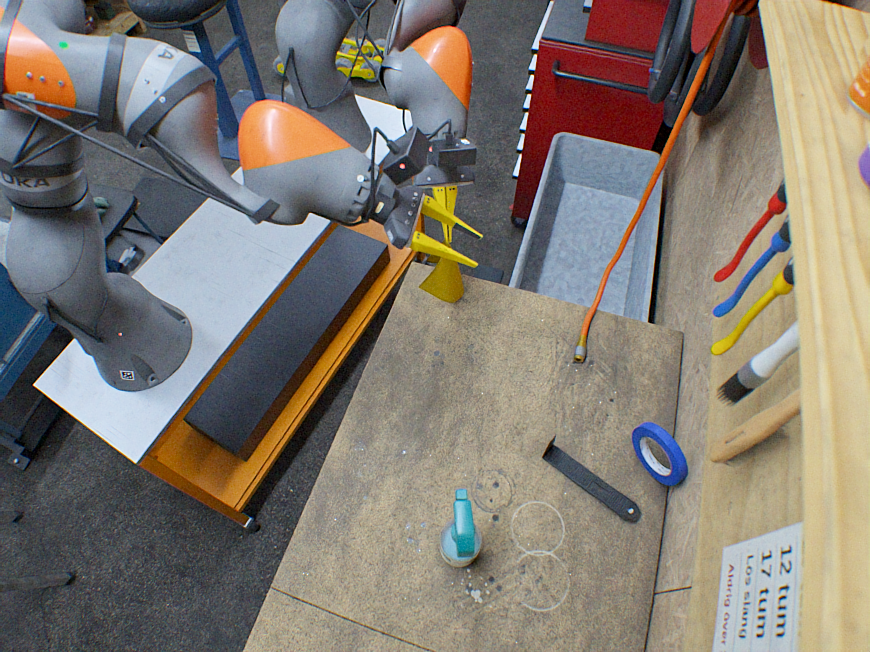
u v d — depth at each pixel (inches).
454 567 34.31
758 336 27.84
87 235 34.19
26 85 21.32
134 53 23.17
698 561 27.01
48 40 21.22
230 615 62.41
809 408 10.81
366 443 39.22
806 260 12.65
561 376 41.78
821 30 18.66
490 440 39.10
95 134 116.00
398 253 82.30
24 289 32.08
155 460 43.32
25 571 64.72
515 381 41.67
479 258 92.26
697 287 43.49
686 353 41.84
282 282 51.06
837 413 10.19
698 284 43.42
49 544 66.86
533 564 34.24
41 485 71.50
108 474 72.51
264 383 66.32
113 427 42.73
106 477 72.27
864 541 8.76
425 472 37.92
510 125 111.91
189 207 101.13
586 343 43.35
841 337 11.17
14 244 31.67
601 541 34.86
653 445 38.42
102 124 24.03
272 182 26.63
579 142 66.20
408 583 33.82
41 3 21.96
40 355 83.70
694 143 57.12
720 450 24.34
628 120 68.01
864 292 11.83
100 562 65.73
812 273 12.22
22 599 62.66
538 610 32.65
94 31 129.79
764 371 22.79
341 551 35.03
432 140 36.40
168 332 44.35
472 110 115.05
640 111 66.30
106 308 36.75
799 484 19.90
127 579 64.61
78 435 75.83
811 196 13.61
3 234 60.99
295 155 26.28
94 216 35.28
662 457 37.89
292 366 67.55
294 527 68.43
